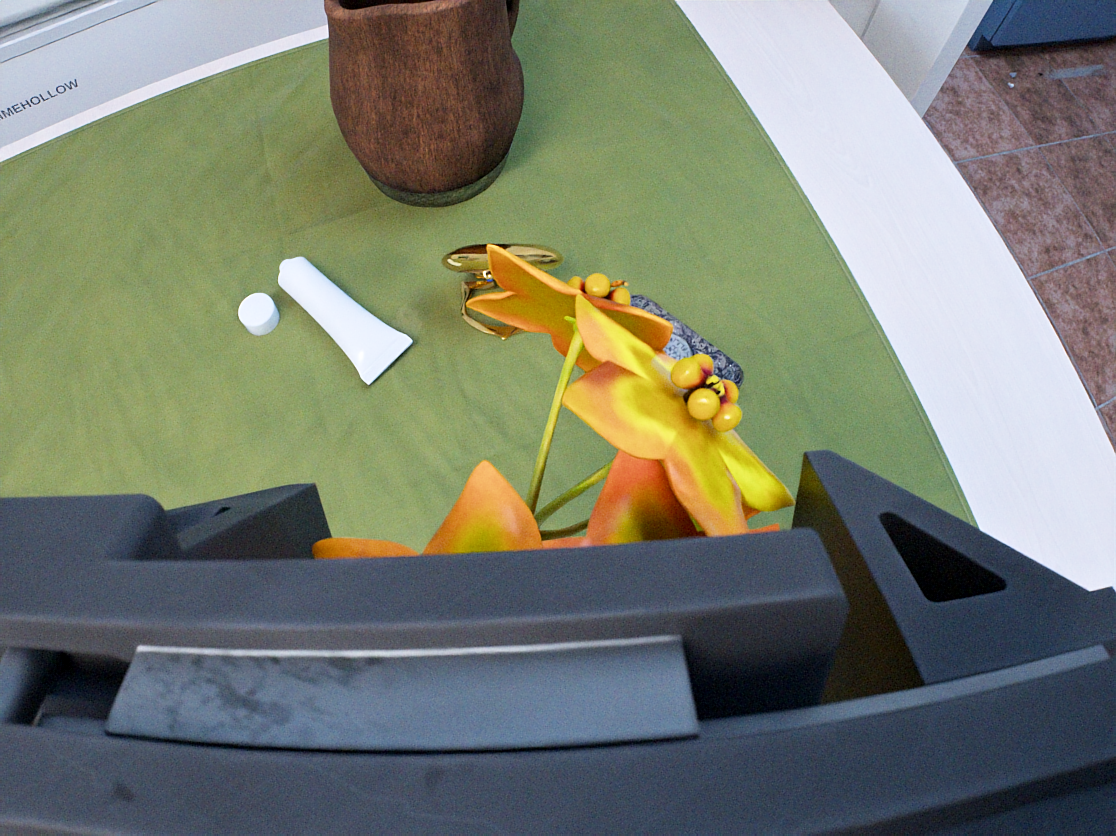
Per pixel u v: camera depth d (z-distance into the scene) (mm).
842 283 510
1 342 463
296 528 97
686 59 583
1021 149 1560
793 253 517
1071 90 1674
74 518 58
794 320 497
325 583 51
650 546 53
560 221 515
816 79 587
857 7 735
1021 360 499
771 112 567
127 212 506
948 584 87
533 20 591
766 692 53
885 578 81
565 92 561
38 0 501
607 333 107
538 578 51
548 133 544
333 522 433
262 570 52
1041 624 71
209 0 591
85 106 630
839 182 545
